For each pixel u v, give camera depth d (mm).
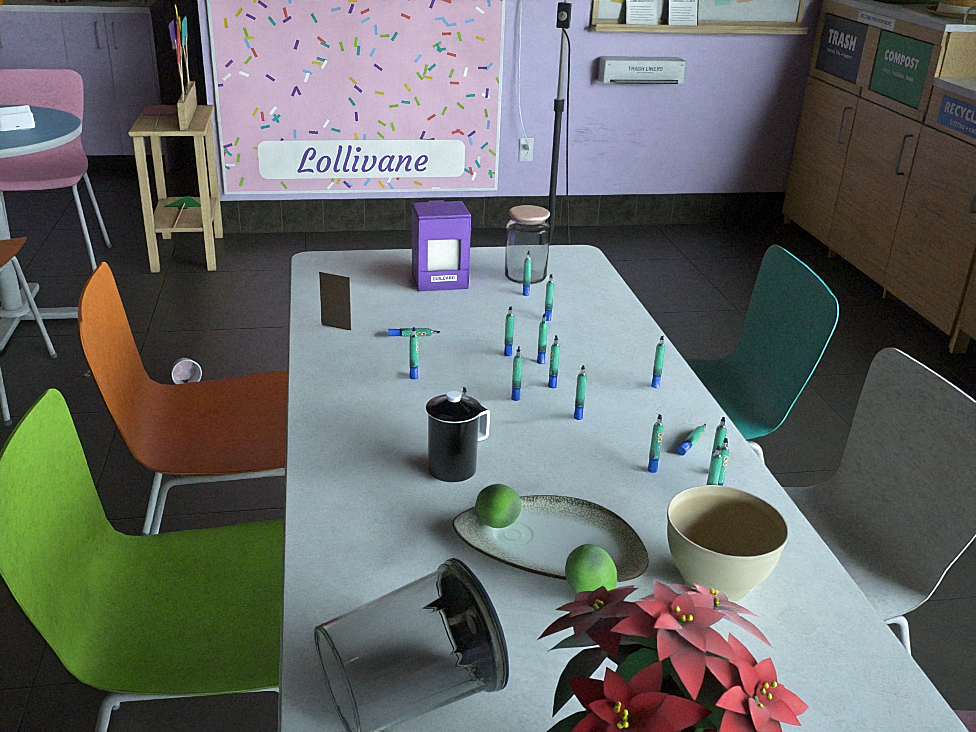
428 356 1923
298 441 1624
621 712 843
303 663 1176
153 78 5252
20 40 5053
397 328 2033
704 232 4932
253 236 4625
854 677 1191
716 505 1374
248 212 4615
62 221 4708
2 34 5025
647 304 4078
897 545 1873
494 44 4432
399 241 4642
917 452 1861
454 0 4313
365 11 4270
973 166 3590
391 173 4631
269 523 1885
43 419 1622
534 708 1127
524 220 2197
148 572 1766
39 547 1530
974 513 1702
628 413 1751
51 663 2152
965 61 3778
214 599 1718
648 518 1468
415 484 1524
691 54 4636
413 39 4361
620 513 1477
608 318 2121
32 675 2119
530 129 4671
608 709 845
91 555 1712
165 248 4440
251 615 1679
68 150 4123
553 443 1649
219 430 2225
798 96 4829
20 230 4575
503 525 1365
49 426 1640
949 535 1754
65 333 3621
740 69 4712
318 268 2315
